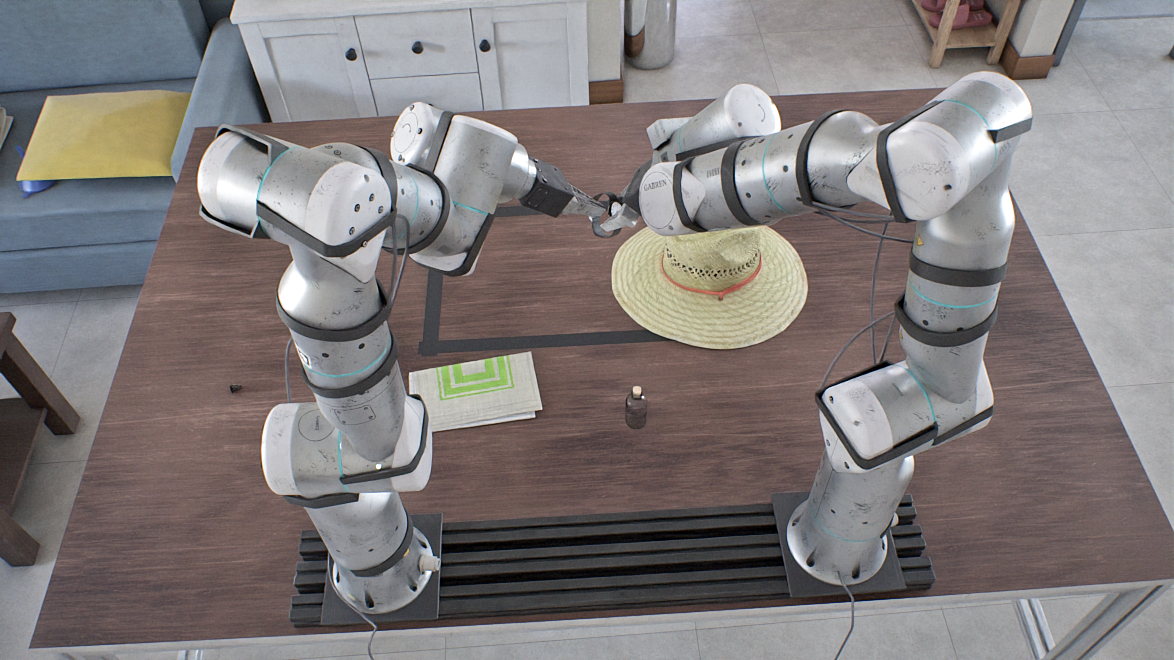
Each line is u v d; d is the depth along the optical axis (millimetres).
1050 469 1643
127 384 1808
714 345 1826
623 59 3667
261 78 2747
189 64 2902
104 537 1604
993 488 1622
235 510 1632
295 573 1555
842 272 1945
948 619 2237
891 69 3589
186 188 2157
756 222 1178
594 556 1527
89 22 2757
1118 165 3223
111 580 1554
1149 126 3350
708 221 1220
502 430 1723
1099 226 3042
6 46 2796
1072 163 3234
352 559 1348
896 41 3702
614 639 2229
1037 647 1968
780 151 1084
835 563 1448
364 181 905
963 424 1202
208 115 2590
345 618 1457
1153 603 2246
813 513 1417
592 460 1678
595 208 1579
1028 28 3386
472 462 1682
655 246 1961
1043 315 1861
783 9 3859
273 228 922
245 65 2768
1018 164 3237
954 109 947
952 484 1630
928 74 3565
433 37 2682
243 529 1608
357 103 2842
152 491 1659
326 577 1501
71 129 2603
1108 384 2651
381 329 1043
